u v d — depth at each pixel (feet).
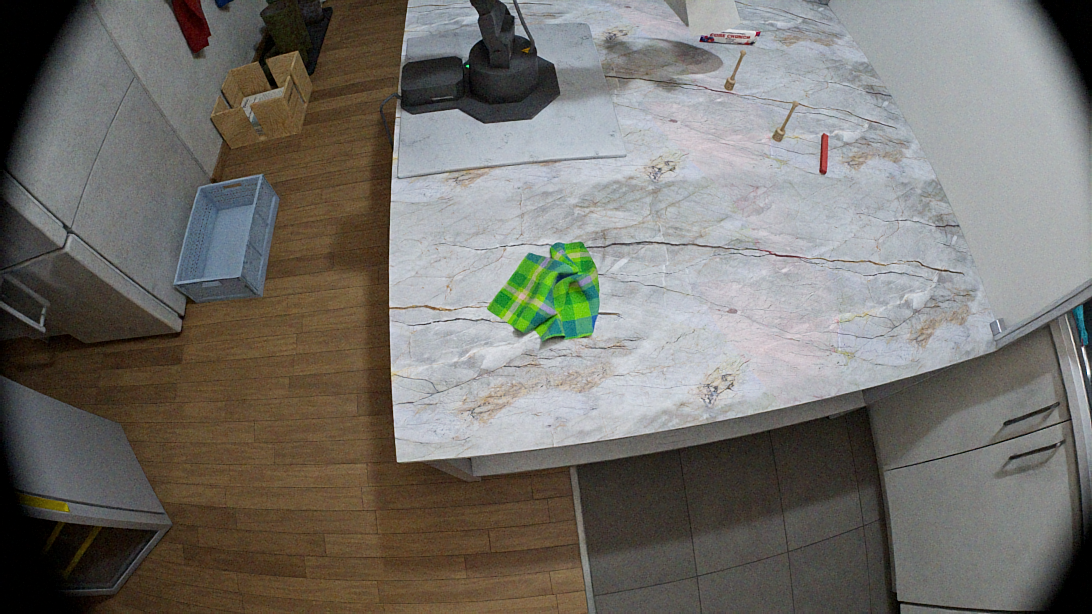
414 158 2.750
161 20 3.709
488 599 4.078
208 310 4.940
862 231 2.776
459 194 2.705
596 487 4.521
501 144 2.806
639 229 2.674
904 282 2.662
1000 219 2.451
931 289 2.659
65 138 2.586
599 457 3.892
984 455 2.883
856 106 3.226
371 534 4.229
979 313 2.622
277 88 6.250
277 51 6.232
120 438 4.083
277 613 3.815
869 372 2.434
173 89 4.266
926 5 2.575
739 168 2.877
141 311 4.032
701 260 2.625
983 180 2.549
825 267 2.659
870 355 2.471
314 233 5.355
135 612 3.497
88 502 2.799
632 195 2.753
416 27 3.261
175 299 4.598
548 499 4.460
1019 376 2.545
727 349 2.448
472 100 2.895
